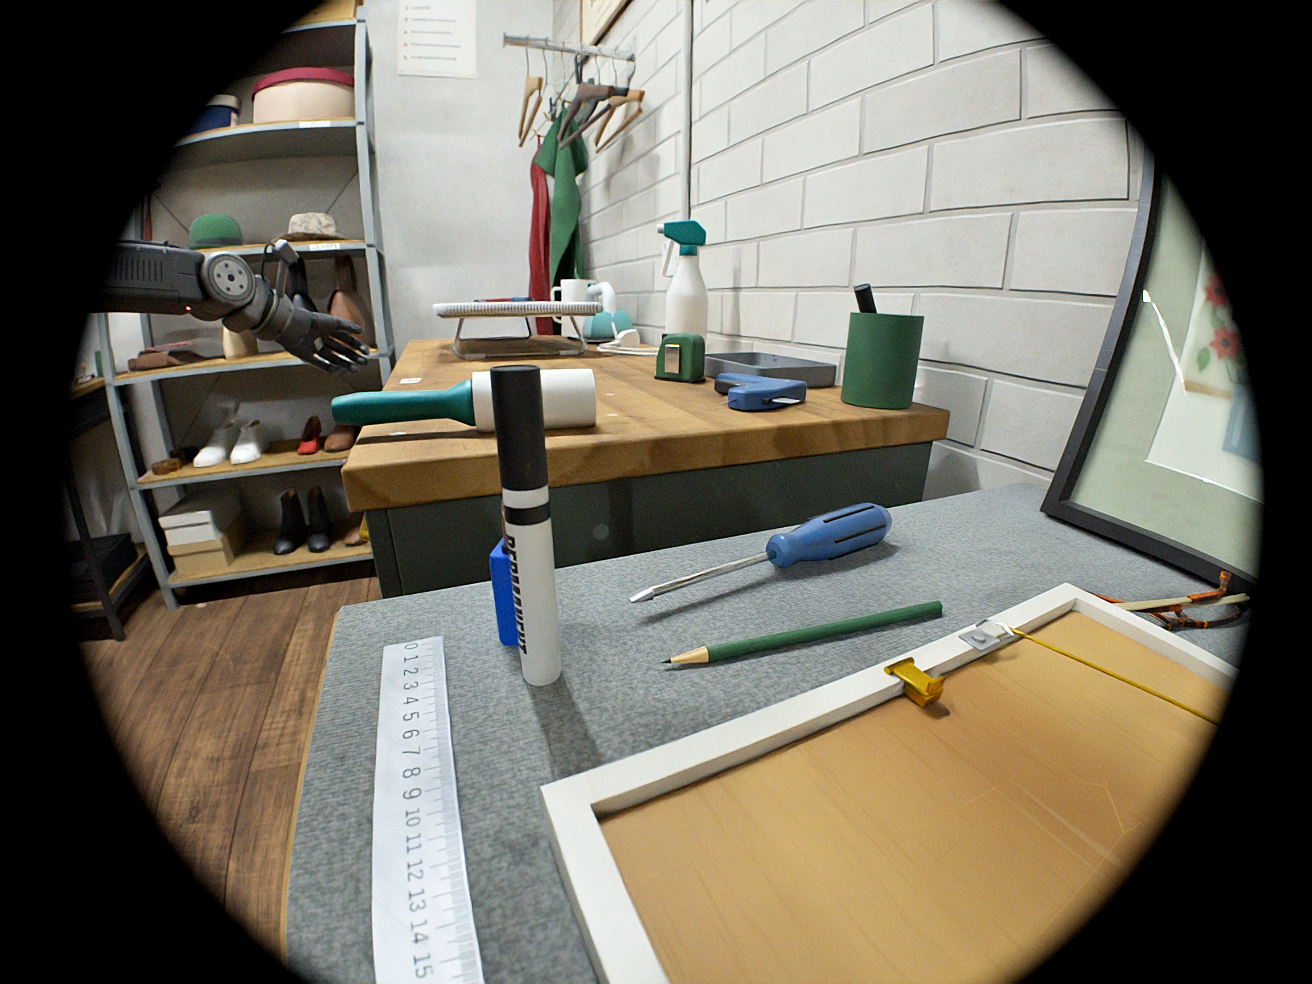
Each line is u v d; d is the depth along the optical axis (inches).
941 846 5.29
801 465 20.54
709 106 37.89
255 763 44.04
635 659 9.52
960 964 4.05
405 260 78.86
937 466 24.50
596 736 7.79
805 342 32.20
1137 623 8.73
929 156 21.92
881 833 5.50
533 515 7.69
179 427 72.96
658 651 9.75
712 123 37.92
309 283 74.44
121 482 71.20
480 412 16.55
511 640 9.72
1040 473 19.79
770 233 33.75
